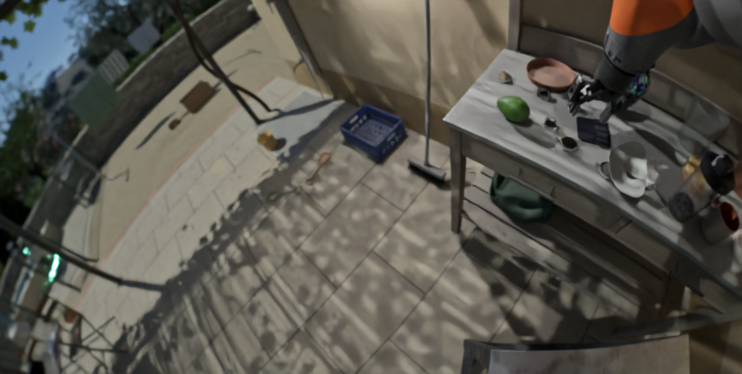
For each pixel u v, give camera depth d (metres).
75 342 1.105
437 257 1.330
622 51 0.261
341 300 1.341
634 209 0.402
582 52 0.617
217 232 1.897
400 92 1.631
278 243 1.671
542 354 0.331
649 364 0.228
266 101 2.829
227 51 4.945
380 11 1.174
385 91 1.745
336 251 1.521
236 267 1.653
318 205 1.756
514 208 1.023
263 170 2.138
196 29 4.925
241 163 2.298
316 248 1.570
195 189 2.326
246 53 4.282
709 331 0.413
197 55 1.781
